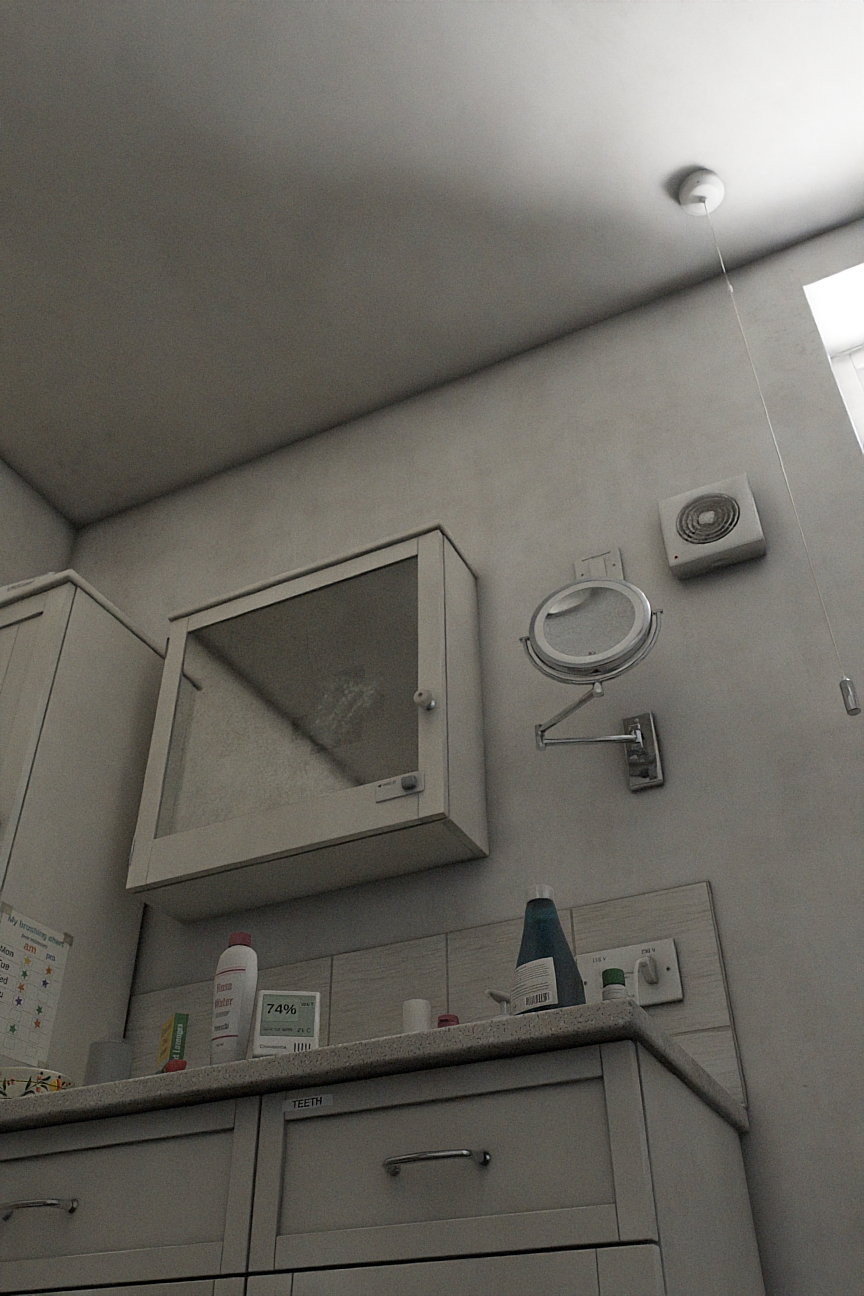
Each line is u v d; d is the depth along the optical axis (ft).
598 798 5.520
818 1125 4.265
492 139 6.550
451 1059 3.507
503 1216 3.195
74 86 6.274
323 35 6.061
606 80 6.274
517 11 5.969
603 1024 3.282
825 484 5.956
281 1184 3.580
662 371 7.044
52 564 8.828
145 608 8.192
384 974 5.490
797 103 6.392
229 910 6.147
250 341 7.723
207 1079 3.811
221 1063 3.956
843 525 5.755
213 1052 4.002
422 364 7.900
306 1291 3.336
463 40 6.089
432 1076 3.534
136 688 6.968
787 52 6.158
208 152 6.599
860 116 6.458
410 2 5.927
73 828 6.081
